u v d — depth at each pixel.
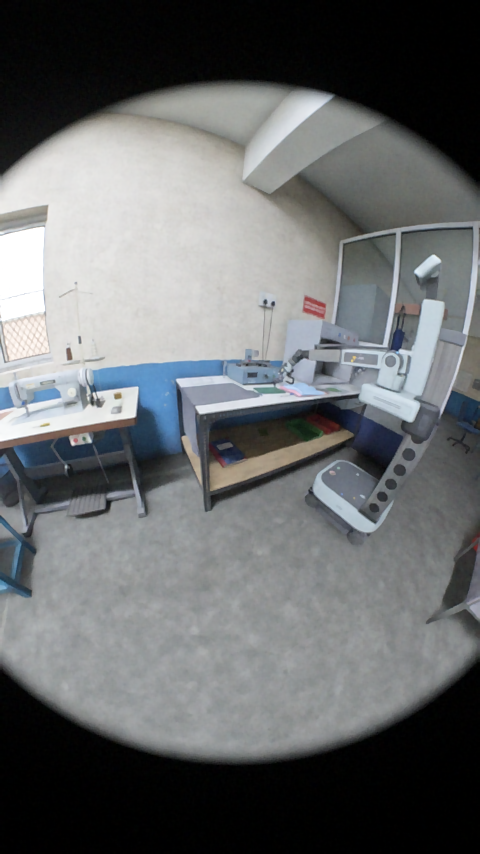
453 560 0.597
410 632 0.357
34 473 0.838
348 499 0.971
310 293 1.603
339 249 1.468
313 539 0.980
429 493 1.223
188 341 1.321
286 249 1.266
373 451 1.726
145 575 0.714
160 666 0.346
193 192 0.744
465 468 1.510
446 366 0.434
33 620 0.297
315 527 1.062
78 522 0.885
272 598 0.670
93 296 0.851
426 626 0.344
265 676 0.342
